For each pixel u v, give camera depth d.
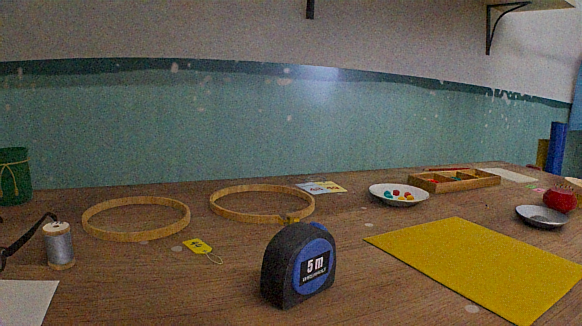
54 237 0.321
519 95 1.129
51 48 0.549
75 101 0.589
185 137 0.692
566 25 1.229
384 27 0.833
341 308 0.310
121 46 0.605
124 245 0.405
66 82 0.575
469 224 0.521
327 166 0.842
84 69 0.585
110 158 0.638
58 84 0.569
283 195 0.646
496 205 0.625
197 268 0.369
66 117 0.587
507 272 0.365
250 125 0.743
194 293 0.321
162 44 0.637
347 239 0.465
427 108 0.941
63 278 0.314
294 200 0.620
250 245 0.434
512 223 0.529
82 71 0.584
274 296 0.305
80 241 0.401
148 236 0.426
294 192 0.650
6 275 0.297
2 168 0.461
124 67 0.616
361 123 0.858
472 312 0.296
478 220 0.544
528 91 1.154
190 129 0.693
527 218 0.508
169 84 0.658
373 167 0.901
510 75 1.086
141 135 0.655
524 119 1.169
